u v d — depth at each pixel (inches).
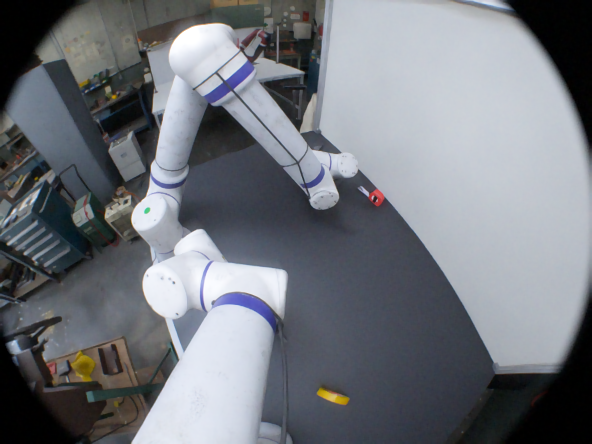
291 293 30.28
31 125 27.91
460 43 12.53
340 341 26.18
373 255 34.02
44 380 10.34
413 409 18.37
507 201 16.43
